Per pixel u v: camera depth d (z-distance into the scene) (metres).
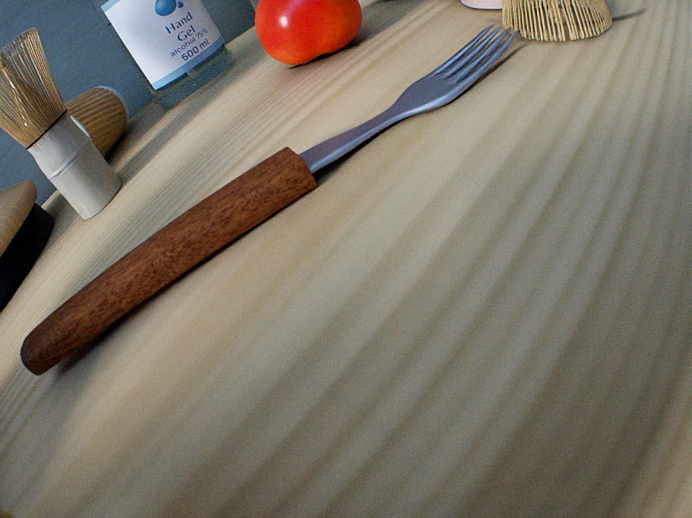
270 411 0.090
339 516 0.068
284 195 0.133
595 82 0.120
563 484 0.056
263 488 0.077
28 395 0.132
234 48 0.342
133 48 0.245
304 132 0.169
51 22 0.260
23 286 0.206
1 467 0.111
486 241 0.097
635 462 0.052
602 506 0.050
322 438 0.081
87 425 0.108
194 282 0.132
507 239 0.095
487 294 0.088
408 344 0.088
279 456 0.081
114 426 0.104
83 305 0.121
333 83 0.192
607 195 0.090
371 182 0.129
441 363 0.082
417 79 0.164
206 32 0.262
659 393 0.057
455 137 0.128
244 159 0.175
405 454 0.072
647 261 0.074
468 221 0.103
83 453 0.101
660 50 0.118
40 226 0.229
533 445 0.063
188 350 0.112
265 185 0.129
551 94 0.124
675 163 0.085
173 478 0.086
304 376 0.093
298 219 0.131
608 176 0.093
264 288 0.117
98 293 0.123
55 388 0.127
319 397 0.087
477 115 0.131
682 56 0.111
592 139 0.104
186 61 0.259
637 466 0.051
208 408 0.096
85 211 0.212
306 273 0.114
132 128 0.308
